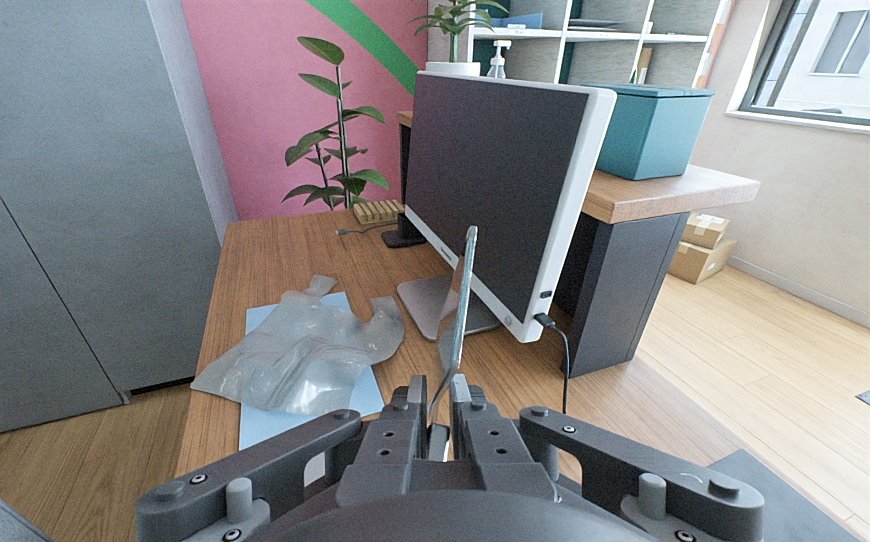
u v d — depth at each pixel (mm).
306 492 110
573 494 77
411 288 849
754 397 1556
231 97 1618
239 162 1750
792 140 2124
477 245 620
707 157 2563
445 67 1031
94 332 1301
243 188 1811
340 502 62
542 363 661
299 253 1020
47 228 1109
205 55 1519
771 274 2327
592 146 408
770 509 447
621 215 480
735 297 2211
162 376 1473
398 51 1757
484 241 598
